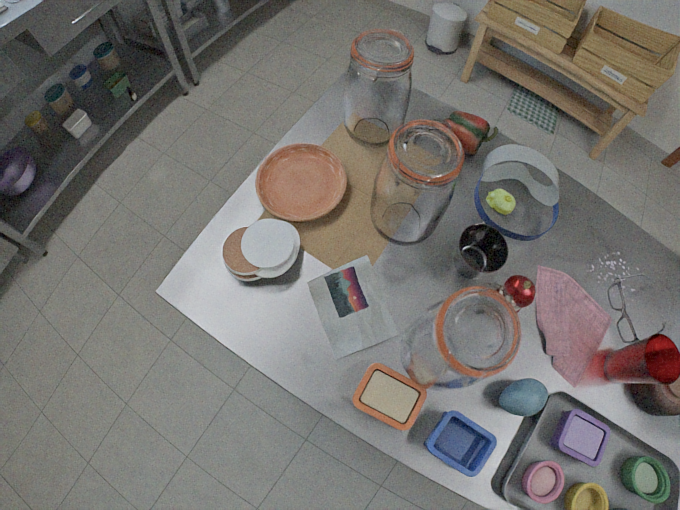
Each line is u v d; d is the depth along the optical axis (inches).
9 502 46.59
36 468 48.51
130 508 47.30
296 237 24.36
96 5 41.97
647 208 66.40
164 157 69.22
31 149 60.87
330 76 76.48
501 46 77.24
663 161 70.32
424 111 29.38
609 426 20.38
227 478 49.85
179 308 23.65
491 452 19.24
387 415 20.32
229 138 70.55
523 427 20.96
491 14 59.35
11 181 57.29
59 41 41.80
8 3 36.77
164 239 63.09
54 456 49.39
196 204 65.45
